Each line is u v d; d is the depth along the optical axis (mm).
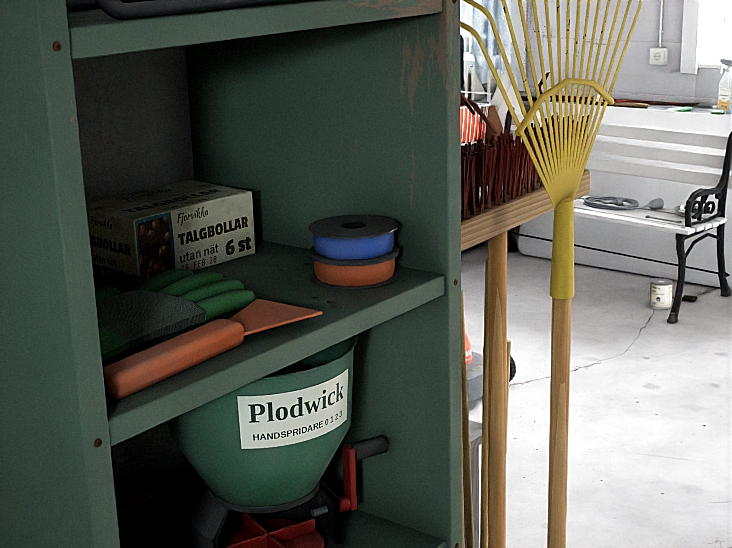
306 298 1017
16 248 746
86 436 754
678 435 3884
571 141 1344
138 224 1045
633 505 3428
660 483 3556
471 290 5486
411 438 1152
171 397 816
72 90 702
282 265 1119
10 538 842
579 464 3697
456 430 1128
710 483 3548
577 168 1365
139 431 797
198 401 839
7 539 846
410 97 1050
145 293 969
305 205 1164
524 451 3798
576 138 1350
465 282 5612
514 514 3396
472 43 6492
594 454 3763
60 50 690
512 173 1395
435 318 1095
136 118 1190
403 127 1063
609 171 5506
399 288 1037
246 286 1056
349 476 1141
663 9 5842
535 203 1437
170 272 1016
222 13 797
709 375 4385
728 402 4137
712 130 5372
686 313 5081
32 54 686
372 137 1089
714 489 3510
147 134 1205
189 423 1006
